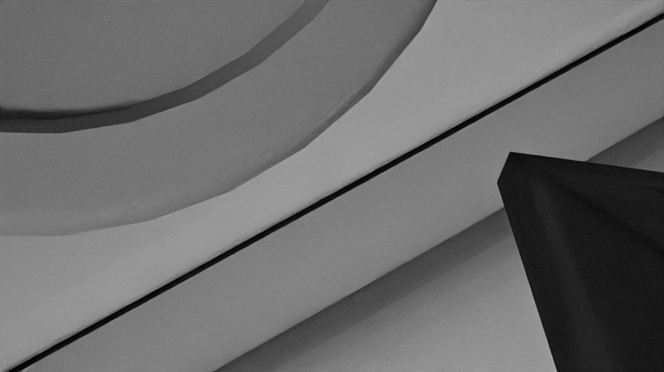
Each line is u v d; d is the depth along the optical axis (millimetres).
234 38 130
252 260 209
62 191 125
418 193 215
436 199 215
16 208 124
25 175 124
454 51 199
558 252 71
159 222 189
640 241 64
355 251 212
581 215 70
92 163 125
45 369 202
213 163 128
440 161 215
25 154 124
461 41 199
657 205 73
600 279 66
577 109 221
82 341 203
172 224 190
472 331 205
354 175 198
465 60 199
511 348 205
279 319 209
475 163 217
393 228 214
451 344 204
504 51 201
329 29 130
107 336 204
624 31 209
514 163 79
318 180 195
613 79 222
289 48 129
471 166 216
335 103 131
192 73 129
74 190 125
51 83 126
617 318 64
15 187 124
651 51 224
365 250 213
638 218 68
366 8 131
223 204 191
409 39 133
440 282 208
